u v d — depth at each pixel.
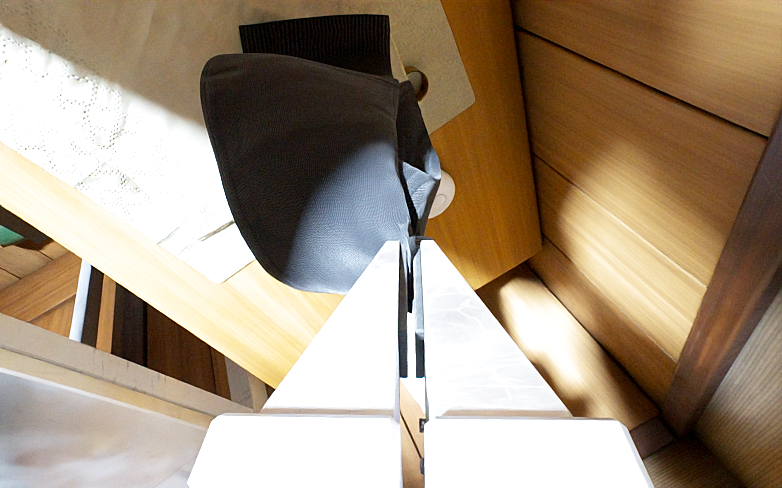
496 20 0.260
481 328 0.084
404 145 0.170
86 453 0.332
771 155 0.154
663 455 0.377
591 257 0.355
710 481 0.356
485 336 0.082
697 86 0.177
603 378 0.423
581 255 0.371
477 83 0.284
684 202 0.220
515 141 0.330
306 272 0.153
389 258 0.108
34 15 0.179
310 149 0.134
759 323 0.230
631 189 0.255
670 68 0.184
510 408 0.067
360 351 0.080
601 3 0.199
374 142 0.129
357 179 0.124
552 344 0.461
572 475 0.054
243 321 0.343
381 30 0.231
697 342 0.262
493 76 0.285
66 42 0.188
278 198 0.142
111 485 0.371
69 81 0.197
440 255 0.108
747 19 0.147
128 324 0.736
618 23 0.196
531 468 0.055
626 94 0.216
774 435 0.274
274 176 0.141
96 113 0.209
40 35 0.184
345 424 0.062
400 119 0.178
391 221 0.116
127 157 0.228
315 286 0.159
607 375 0.423
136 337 0.708
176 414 0.352
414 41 0.248
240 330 0.349
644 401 0.399
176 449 0.374
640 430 0.379
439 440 0.059
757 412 0.276
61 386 0.281
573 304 0.456
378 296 0.094
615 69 0.213
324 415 0.064
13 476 0.317
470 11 0.251
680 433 0.363
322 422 0.062
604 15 0.201
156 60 0.204
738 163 0.179
